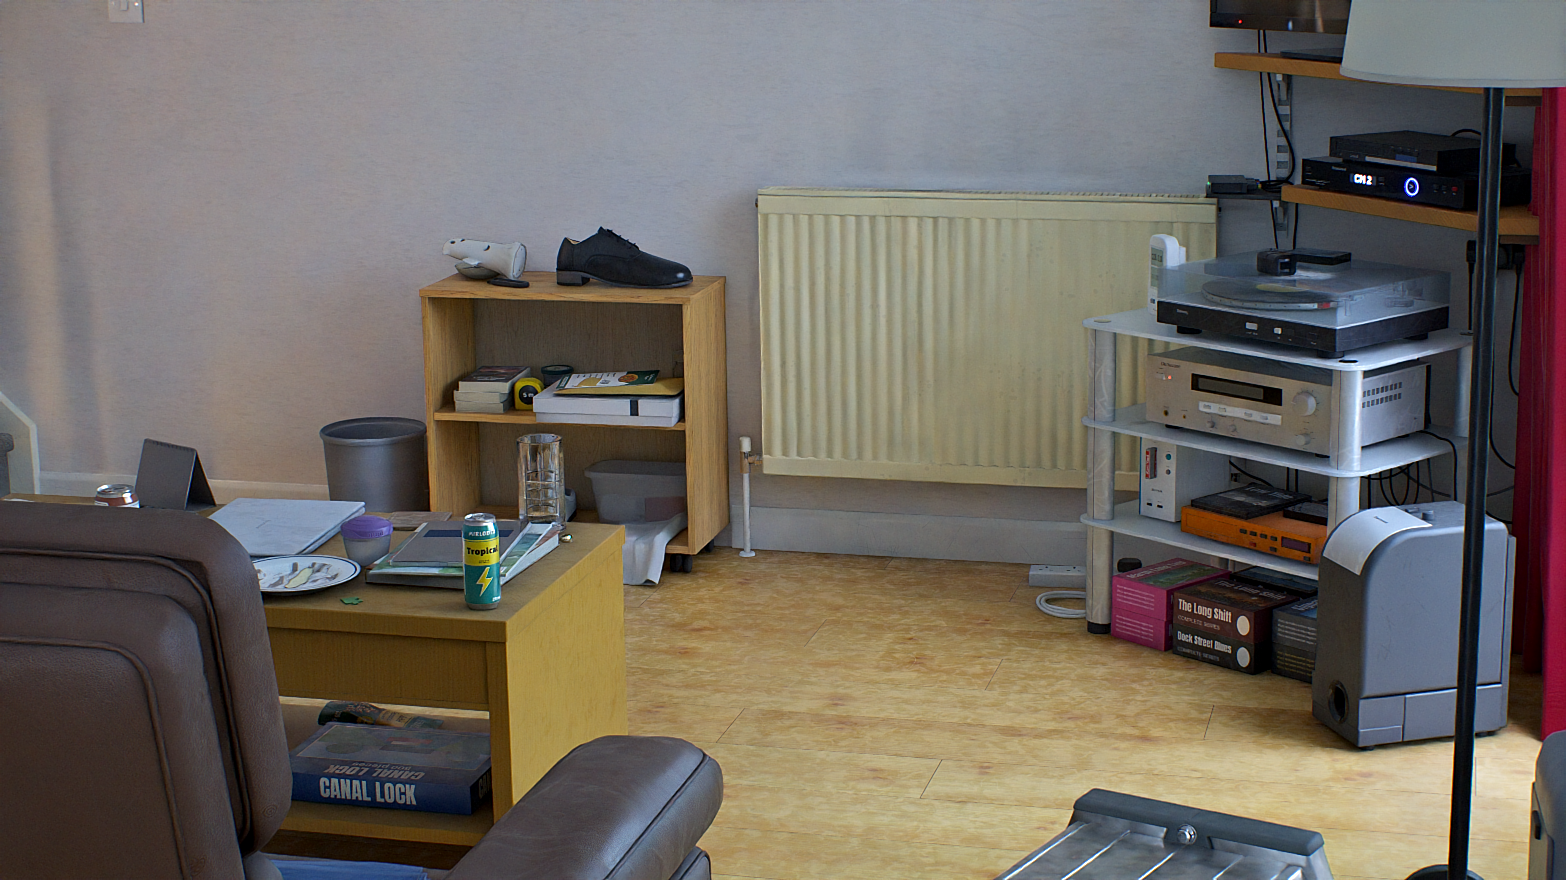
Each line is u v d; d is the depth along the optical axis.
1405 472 5.084
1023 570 5.553
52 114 5.966
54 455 6.164
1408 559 4.347
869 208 5.439
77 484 6.153
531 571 3.945
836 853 4.011
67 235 6.025
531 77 5.655
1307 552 4.691
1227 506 4.852
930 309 5.461
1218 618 4.866
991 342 5.441
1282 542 4.733
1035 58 5.371
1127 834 2.054
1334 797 4.206
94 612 1.909
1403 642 4.379
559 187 5.695
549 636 3.885
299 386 5.961
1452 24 2.583
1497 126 2.725
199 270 5.959
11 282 6.090
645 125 5.614
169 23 5.842
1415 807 4.156
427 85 5.720
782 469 5.615
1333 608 4.450
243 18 5.794
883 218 5.443
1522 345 4.791
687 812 2.582
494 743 3.746
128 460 6.116
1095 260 5.345
